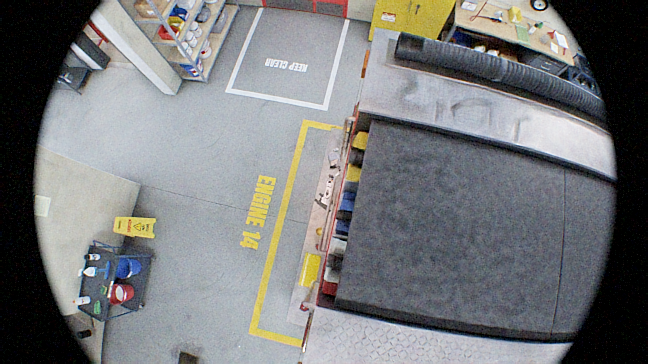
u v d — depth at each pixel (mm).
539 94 1559
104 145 3900
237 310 3354
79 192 2664
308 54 4198
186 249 3532
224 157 3821
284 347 3248
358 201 1509
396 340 1274
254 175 3755
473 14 3309
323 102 4000
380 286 1405
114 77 4193
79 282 2791
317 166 3776
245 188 3715
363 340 1277
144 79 4158
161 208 3662
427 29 3668
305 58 4181
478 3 3362
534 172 1537
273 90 4056
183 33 3217
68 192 2505
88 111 4054
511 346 1248
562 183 1519
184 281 3437
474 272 1412
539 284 1387
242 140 3876
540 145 1497
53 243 2347
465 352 1251
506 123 1530
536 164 1548
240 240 3555
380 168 1551
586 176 1528
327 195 2823
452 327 1350
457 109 1551
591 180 1521
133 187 3577
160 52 3418
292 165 3782
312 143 3854
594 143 1502
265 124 3929
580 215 1471
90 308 2629
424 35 3795
